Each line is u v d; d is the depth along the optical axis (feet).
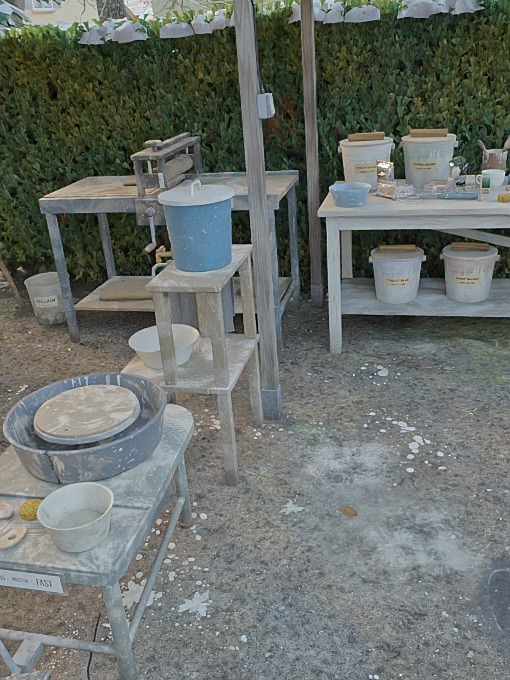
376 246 14.179
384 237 14.068
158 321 7.583
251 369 9.159
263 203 8.402
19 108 14.059
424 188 10.746
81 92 13.567
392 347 11.612
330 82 12.525
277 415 9.625
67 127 14.066
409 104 12.751
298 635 6.182
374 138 11.301
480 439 8.862
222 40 12.591
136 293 12.675
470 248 11.213
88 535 5.240
